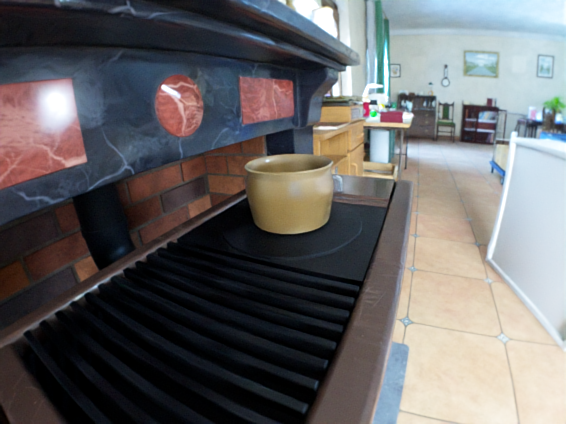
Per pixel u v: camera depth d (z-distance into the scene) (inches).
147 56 13.32
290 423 9.44
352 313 9.89
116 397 6.69
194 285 12.10
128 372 7.59
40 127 9.10
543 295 38.77
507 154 106.99
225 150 37.37
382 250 13.72
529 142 42.05
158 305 11.09
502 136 219.27
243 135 22.70
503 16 149.34
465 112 221.49
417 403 30.42
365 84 163.39
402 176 129.77
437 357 36.75
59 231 22.36
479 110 221.17
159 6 9.13
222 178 39.38
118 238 21.07
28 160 8.87
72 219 23.20
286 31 16.14
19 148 8.47
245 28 14.34
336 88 129.62
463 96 224.65
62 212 22.21
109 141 12.34
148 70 13.59
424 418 28.24
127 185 28.83
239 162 37.02
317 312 10.35
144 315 10.36
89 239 19.83
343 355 8.03
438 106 236.72
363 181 24.82
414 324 43.99
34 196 9.39
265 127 25.68
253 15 12.48
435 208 90.69
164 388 10.99
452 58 216.52
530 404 25.73
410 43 228.99
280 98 27.22
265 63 24.16
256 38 15.37
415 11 170.16
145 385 7.19
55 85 9.29
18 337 8.60
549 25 143.55
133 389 10.80
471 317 43.06
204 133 18.53
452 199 97.67
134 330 9.53
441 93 233.50
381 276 11.70
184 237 17.06
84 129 11.04
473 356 35.43
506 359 33.34
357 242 15.18
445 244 67.83
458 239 69.51
